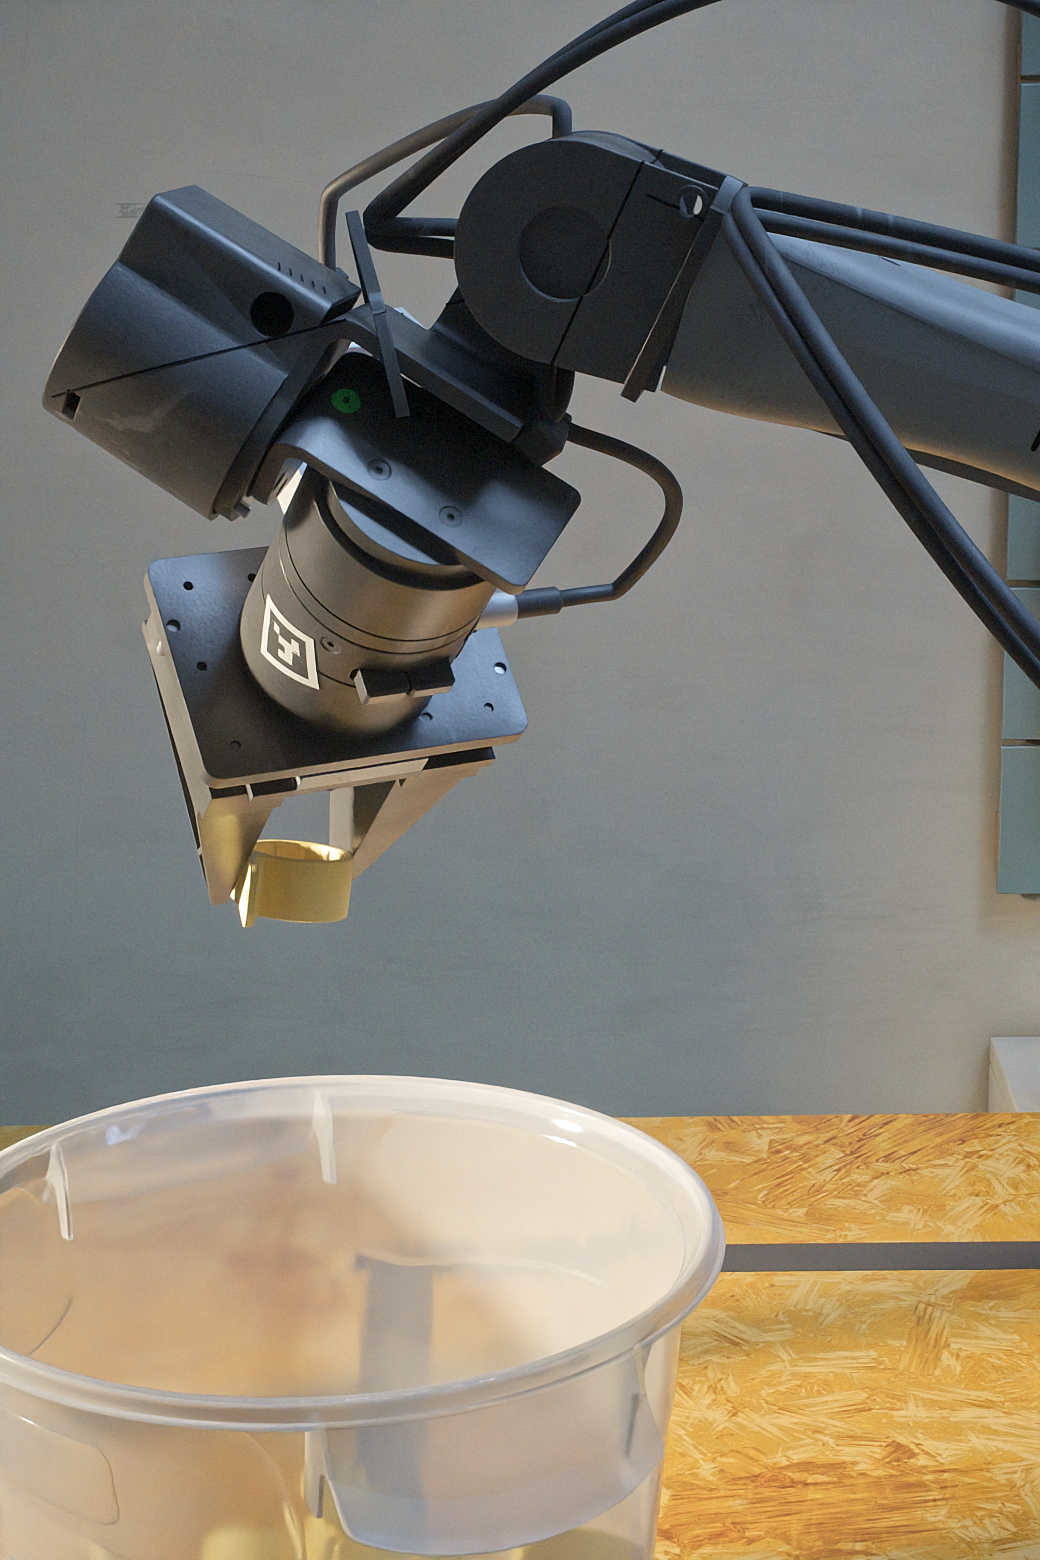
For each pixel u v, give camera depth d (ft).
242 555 2.830
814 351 2.254
